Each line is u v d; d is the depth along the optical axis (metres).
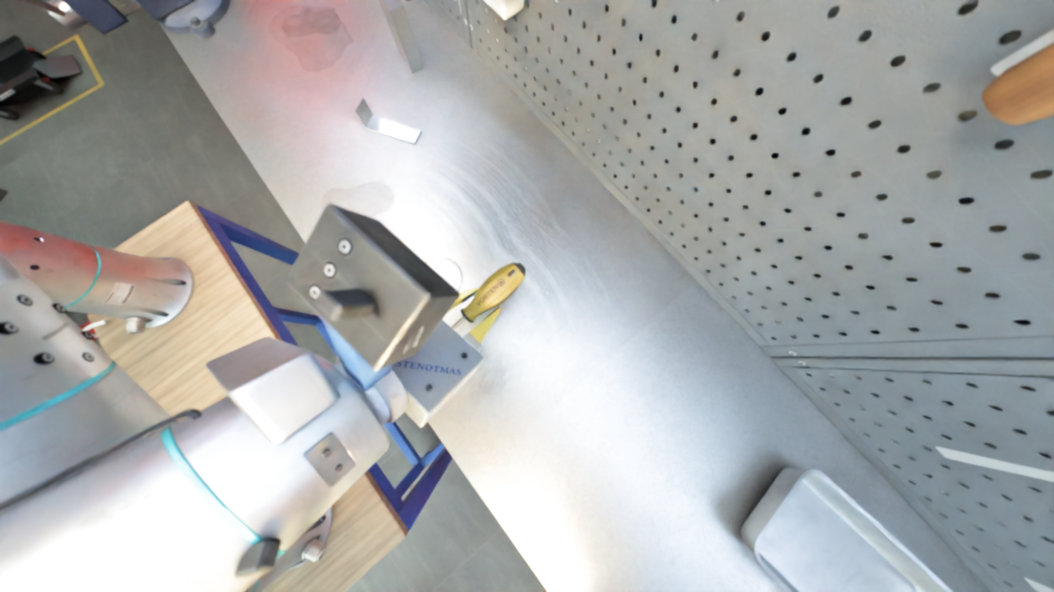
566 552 0.325
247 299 0.532
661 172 0.325
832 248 0.233
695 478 0.343
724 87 0.223
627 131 0.327
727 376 0.370
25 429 0.113
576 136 0.405
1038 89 0.109
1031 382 0.185
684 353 0.375
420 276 0.112
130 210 1.463
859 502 0.339
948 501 0.290
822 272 0.252
